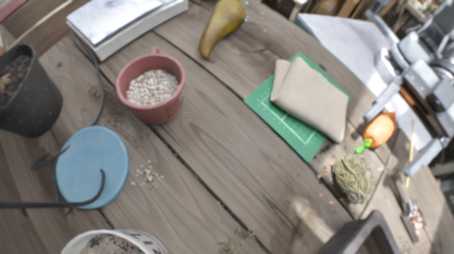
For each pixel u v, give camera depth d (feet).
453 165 2.294
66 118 0.907
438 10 0.554
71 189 0.779
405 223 0.667
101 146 0.829
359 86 0.930
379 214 0.526
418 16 1.557
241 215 0.762
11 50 0.663
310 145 0.819
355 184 0.668
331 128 0.772
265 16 1.088
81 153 0.823
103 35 0.867
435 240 0.632
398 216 0.707
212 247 0.731
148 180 0.796
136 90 0.795
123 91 0.763
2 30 1.587
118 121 0.884
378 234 0.537
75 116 0.907
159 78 0.825
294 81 0.818
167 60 0.766
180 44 1.012
